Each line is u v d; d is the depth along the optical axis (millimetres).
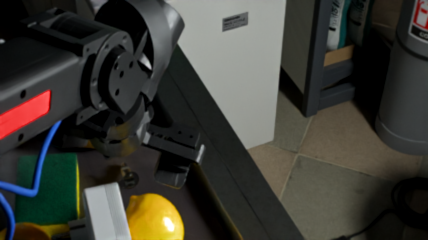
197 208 901
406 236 1964
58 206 858
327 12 2022
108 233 708
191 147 740
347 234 1965
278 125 2241
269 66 1993
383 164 2140
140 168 944
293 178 2096
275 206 883
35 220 843
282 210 879
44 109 511
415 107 2056
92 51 539
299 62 2214
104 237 704
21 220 842
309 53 2126
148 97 636
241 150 945
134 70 587
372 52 2280
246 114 2072
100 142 676
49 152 960
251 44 1914
